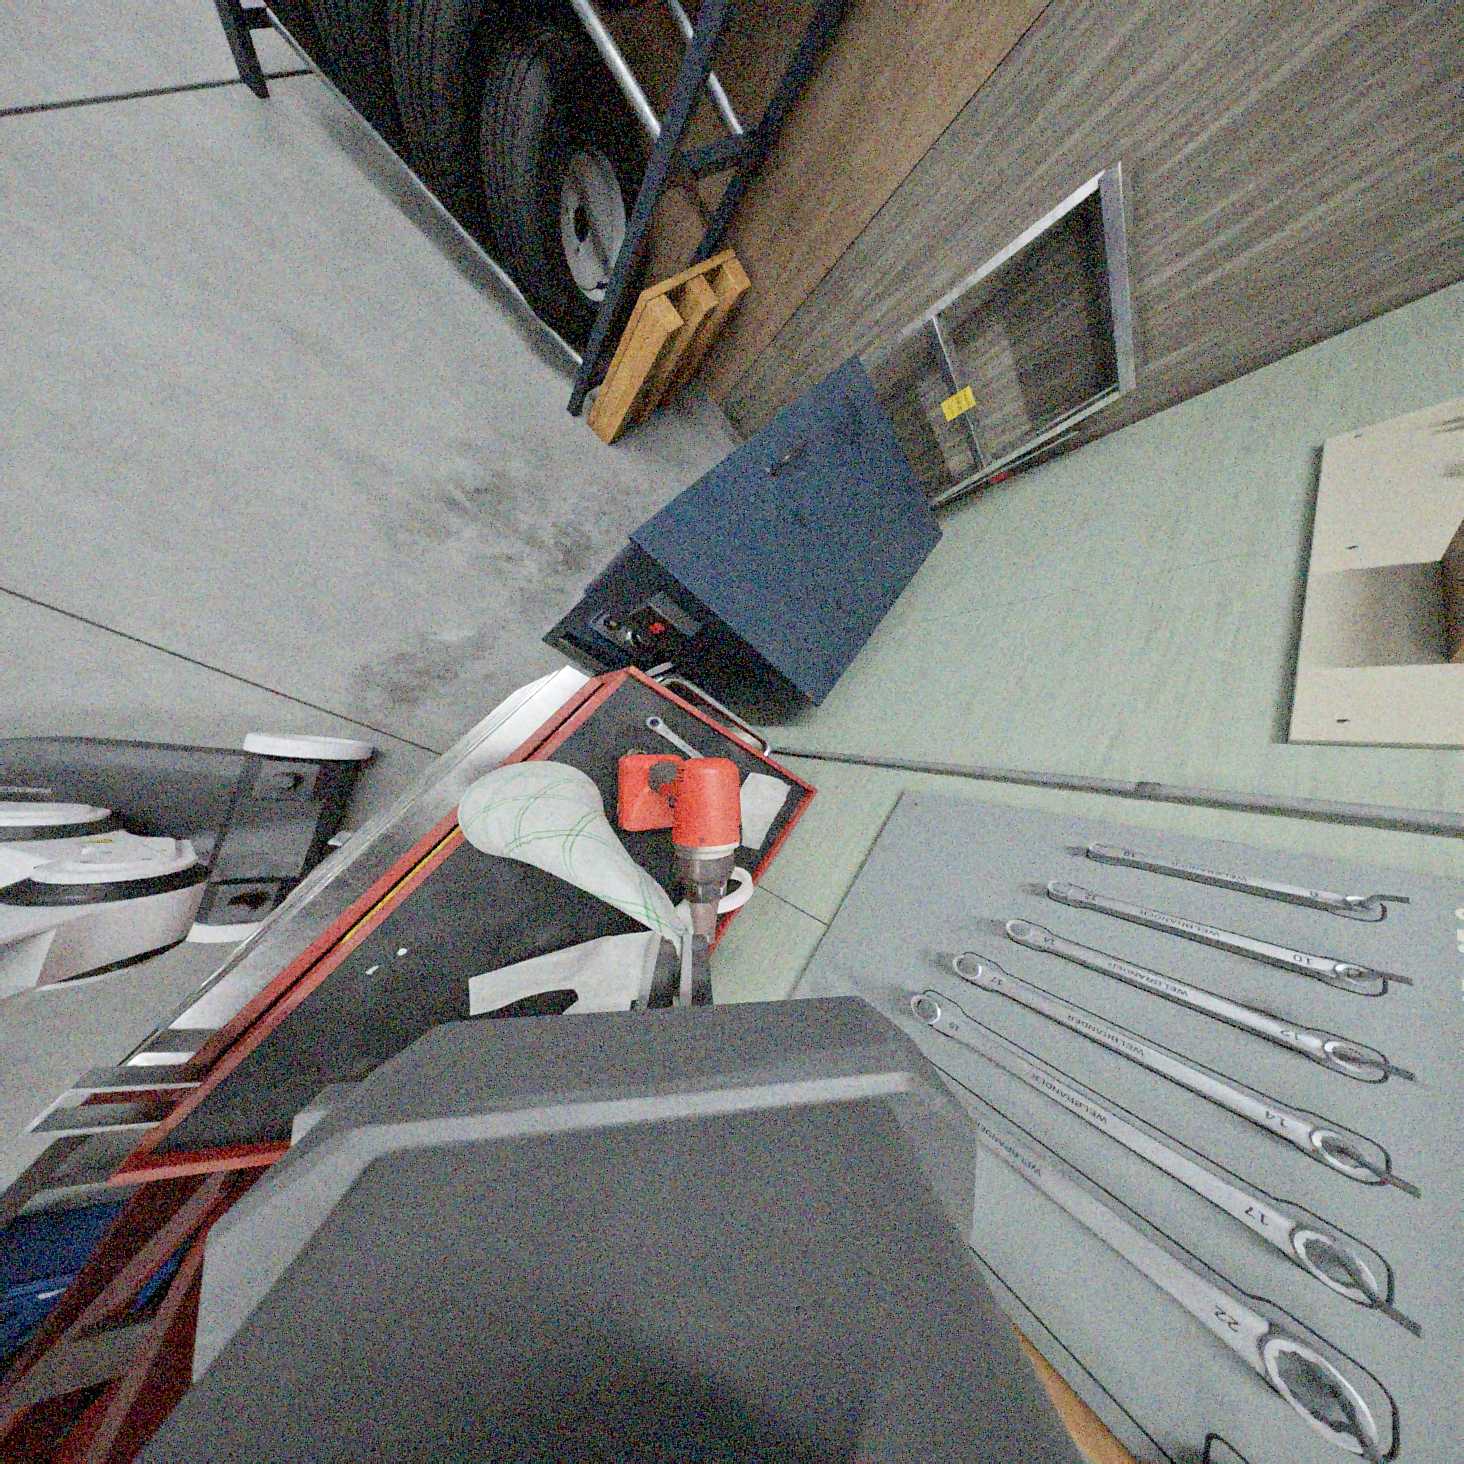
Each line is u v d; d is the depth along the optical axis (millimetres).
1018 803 509
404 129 759
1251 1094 266
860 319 1045
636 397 1122
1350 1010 266
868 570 847
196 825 772
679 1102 62
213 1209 503
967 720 657
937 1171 67
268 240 845
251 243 832
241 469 857
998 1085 339
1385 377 635
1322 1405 197
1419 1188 217
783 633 715
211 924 772
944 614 923
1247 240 728
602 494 1319
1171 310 833
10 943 403
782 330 1135
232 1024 339
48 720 751
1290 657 441
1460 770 316
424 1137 55
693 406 1452
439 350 1031
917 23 670
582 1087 63
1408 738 337
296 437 900
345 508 959
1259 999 291
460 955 404
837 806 697
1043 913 404
